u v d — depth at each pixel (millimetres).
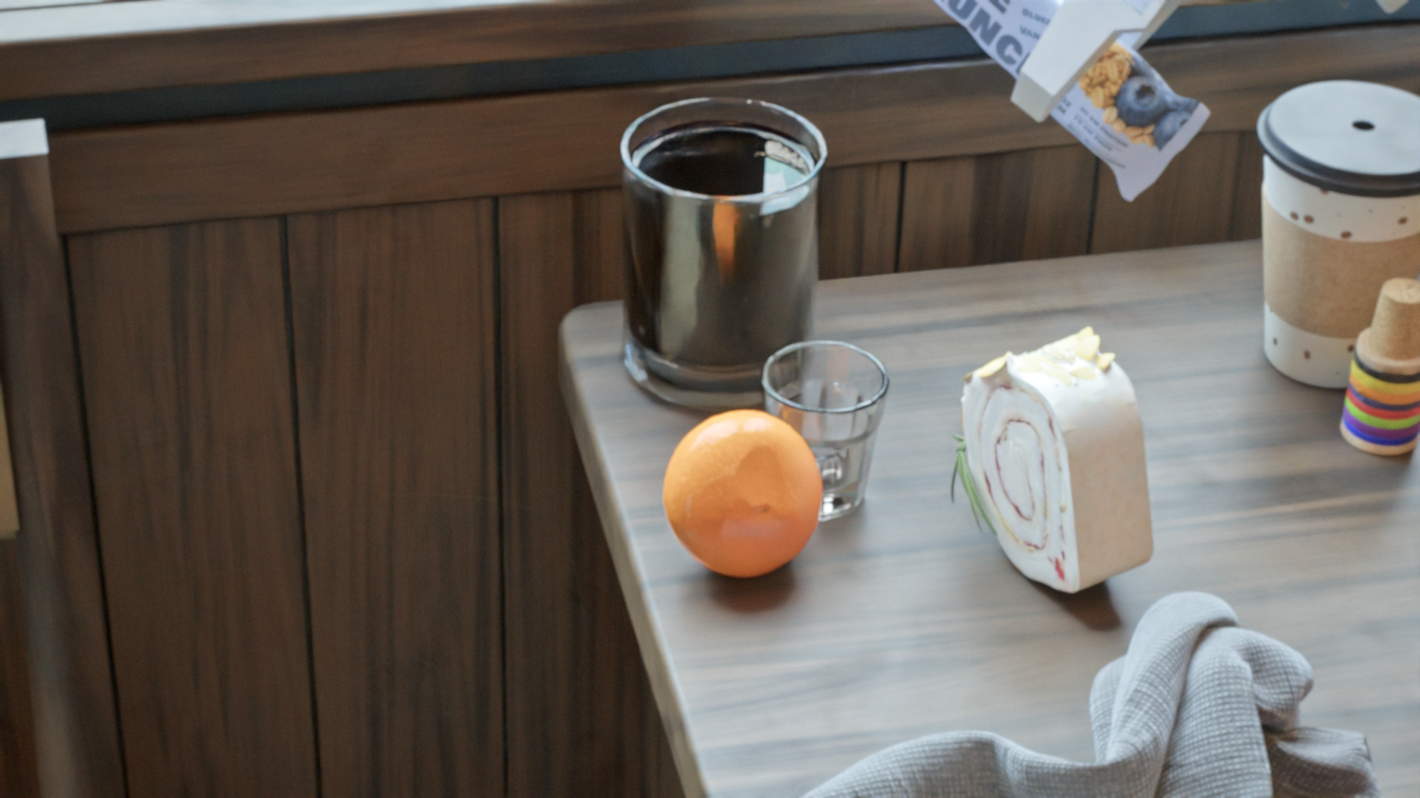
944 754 1024
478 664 1494
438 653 1485
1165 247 1445
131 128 1286
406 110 1309
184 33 1240
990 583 1156
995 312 1315
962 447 1172
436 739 1515
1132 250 1442
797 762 1067
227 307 1348
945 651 1121
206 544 1417
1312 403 1264
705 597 1143
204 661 1455
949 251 1418
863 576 1157
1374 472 1224
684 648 1118
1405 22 1402
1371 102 1249
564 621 1491
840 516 1188
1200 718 1009
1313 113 1240
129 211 1306
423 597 1463
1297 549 1179
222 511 1409
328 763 1508
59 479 1244
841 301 1319
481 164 1331
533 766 1539
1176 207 1433
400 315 1371
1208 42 1382
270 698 1477
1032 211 1416
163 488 1394
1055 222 1423
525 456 1430
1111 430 1113
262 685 1471
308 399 1385
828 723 1085
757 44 1337
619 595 1490
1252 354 1293
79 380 1356
